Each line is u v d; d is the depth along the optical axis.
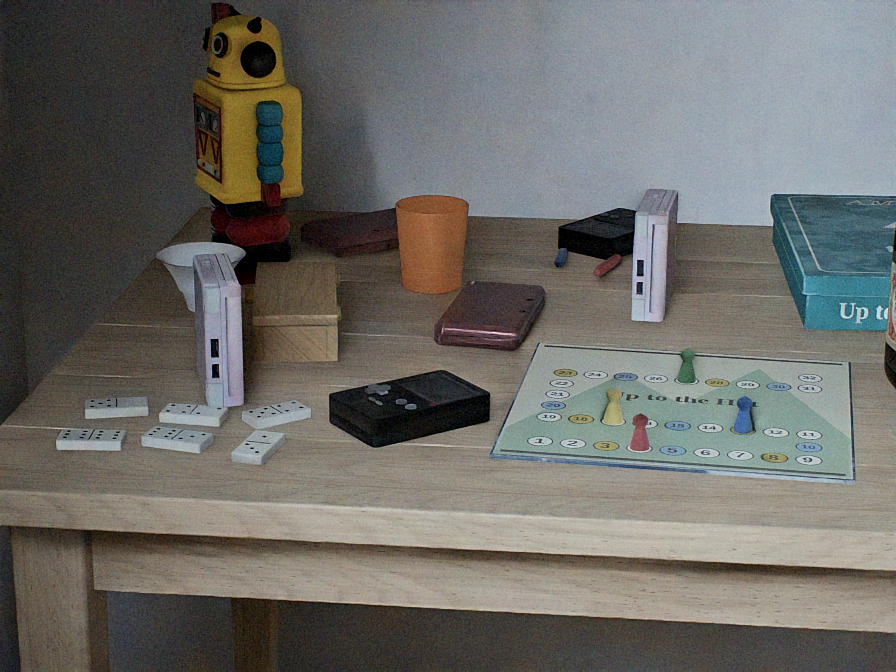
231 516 1.341
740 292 1.807
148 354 1.629
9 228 2.118
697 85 2.016
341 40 2.042
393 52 2.040
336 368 1.599
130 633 2.288
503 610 1.396
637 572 1.376
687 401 1.520
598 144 2.047
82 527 1.356
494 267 1.880
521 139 2.054
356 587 1.403
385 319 1.723
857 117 2.009
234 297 1.484
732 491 1.359
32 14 2.069
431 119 2.058
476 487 1.363
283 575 1.406
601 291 1.807
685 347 1.657
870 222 1.852
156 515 1.347
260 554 1.403
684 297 1.791
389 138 2.069
